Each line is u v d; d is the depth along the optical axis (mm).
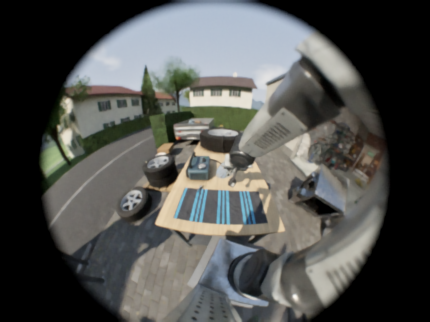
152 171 1285
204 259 402
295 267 51
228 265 234
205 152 1074
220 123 5364
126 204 1054
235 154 223
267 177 1918
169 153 2670
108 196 1260
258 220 432
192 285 277
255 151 180
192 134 2785
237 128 5464
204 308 63
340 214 496
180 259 741
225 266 231
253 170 802
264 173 2036
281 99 67
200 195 571
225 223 428
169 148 2458
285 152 3037
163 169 1355
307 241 756
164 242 873
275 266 89
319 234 767
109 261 451
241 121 5157
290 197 1320
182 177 707
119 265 477
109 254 519
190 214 463
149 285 432
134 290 325
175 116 3302
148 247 778
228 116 5059
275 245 833
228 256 261
